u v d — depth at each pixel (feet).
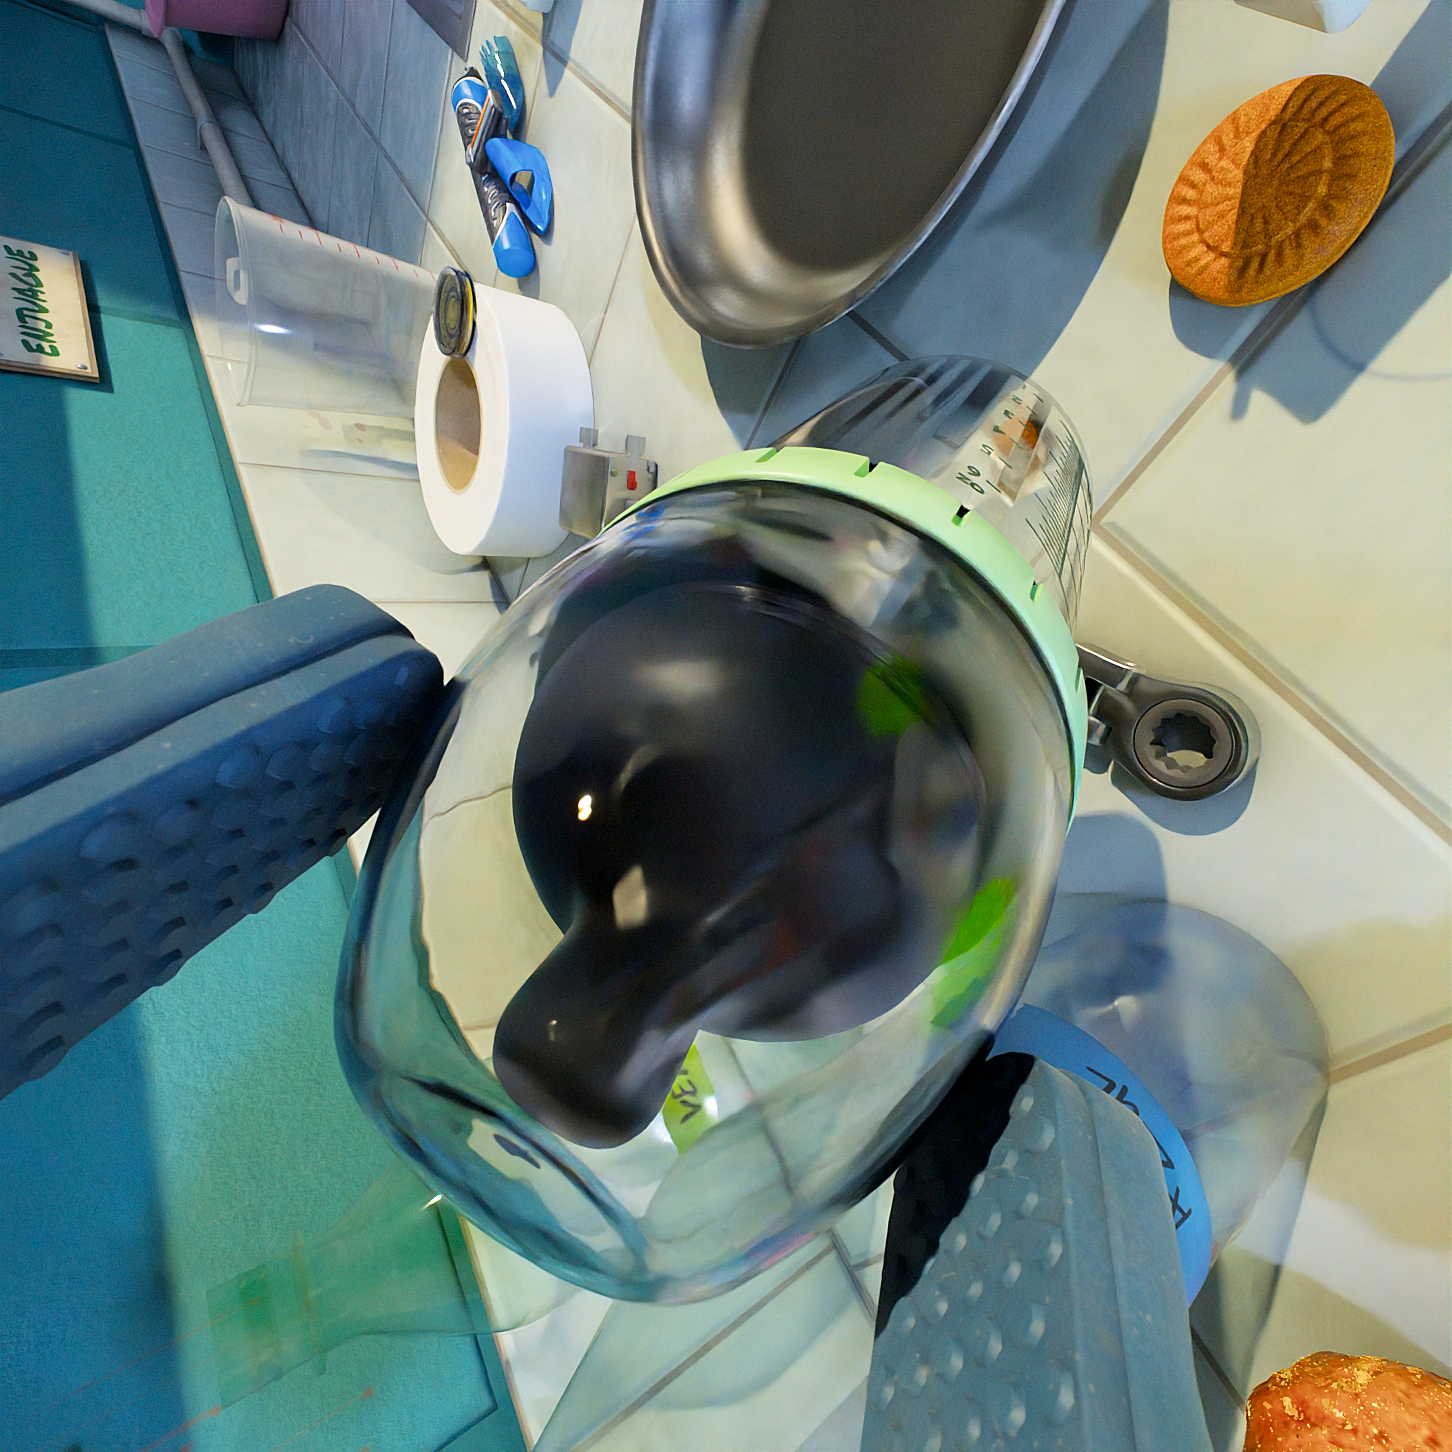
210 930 0.188
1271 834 0.646
